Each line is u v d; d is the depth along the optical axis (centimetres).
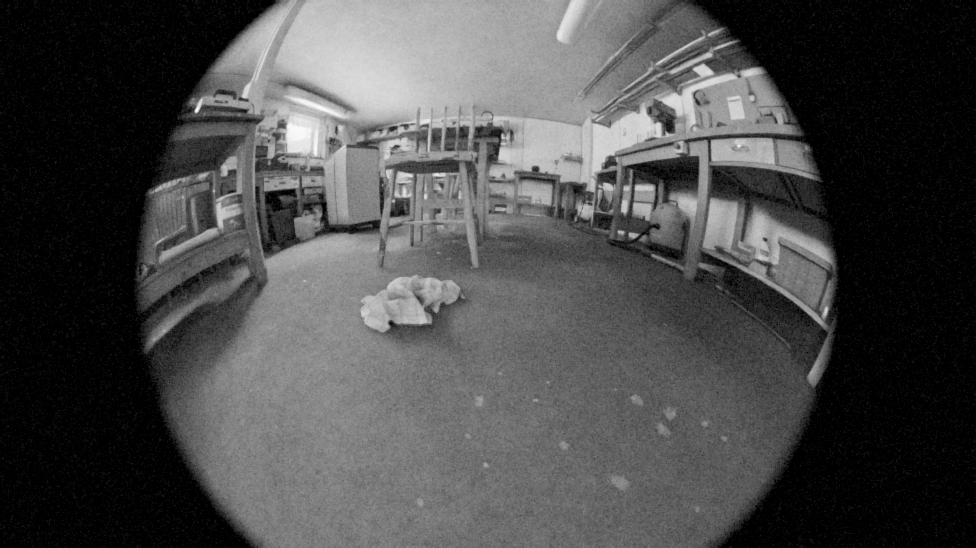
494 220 260.1
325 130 229.9
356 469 14.7
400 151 361.8
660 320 45.6
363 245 120.6
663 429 18.2
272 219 137.5
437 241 127.7
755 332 30.8
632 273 83.4
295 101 134.0
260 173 109.2
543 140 343.9
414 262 86.1
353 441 18.1
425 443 20.0
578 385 29.0
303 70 82.6
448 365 33.4
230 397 13.7
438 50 125.2
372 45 91.9
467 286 64.2
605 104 211.0
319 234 191.1
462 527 10.8
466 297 57.0
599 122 225.7
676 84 71.6
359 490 12.4
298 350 30.7
